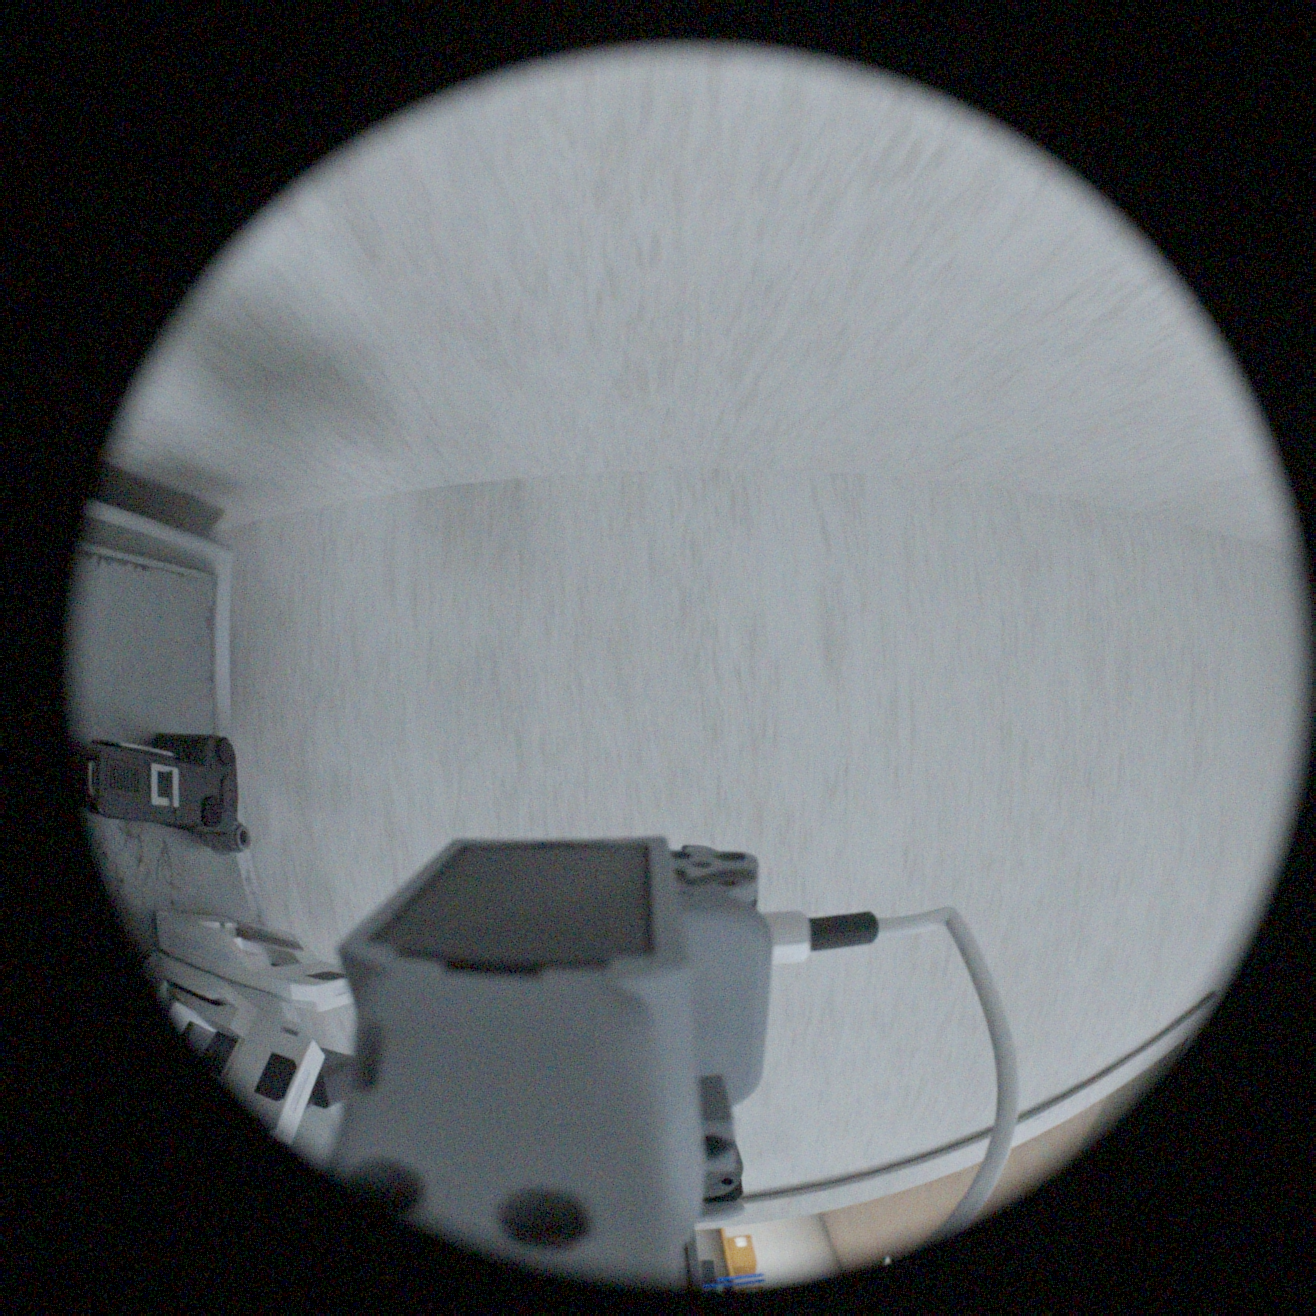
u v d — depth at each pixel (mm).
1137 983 454
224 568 305
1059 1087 445
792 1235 3320
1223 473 292
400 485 383
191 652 257
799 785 419
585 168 116
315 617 391
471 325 199
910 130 92
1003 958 434
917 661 428
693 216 145
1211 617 467
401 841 394
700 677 415
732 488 419
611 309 203
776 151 111
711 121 98
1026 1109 440
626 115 94
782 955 99
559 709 406
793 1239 3251
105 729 167
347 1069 242
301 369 193
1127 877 449
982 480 424
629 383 274
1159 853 454
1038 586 440
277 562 387
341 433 274
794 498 422
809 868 419
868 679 425
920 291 181
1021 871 436
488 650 403
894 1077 424
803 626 421
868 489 428
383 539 397
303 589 390
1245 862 478
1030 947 437
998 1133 56
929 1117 428
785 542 421
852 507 426
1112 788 446
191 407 181
